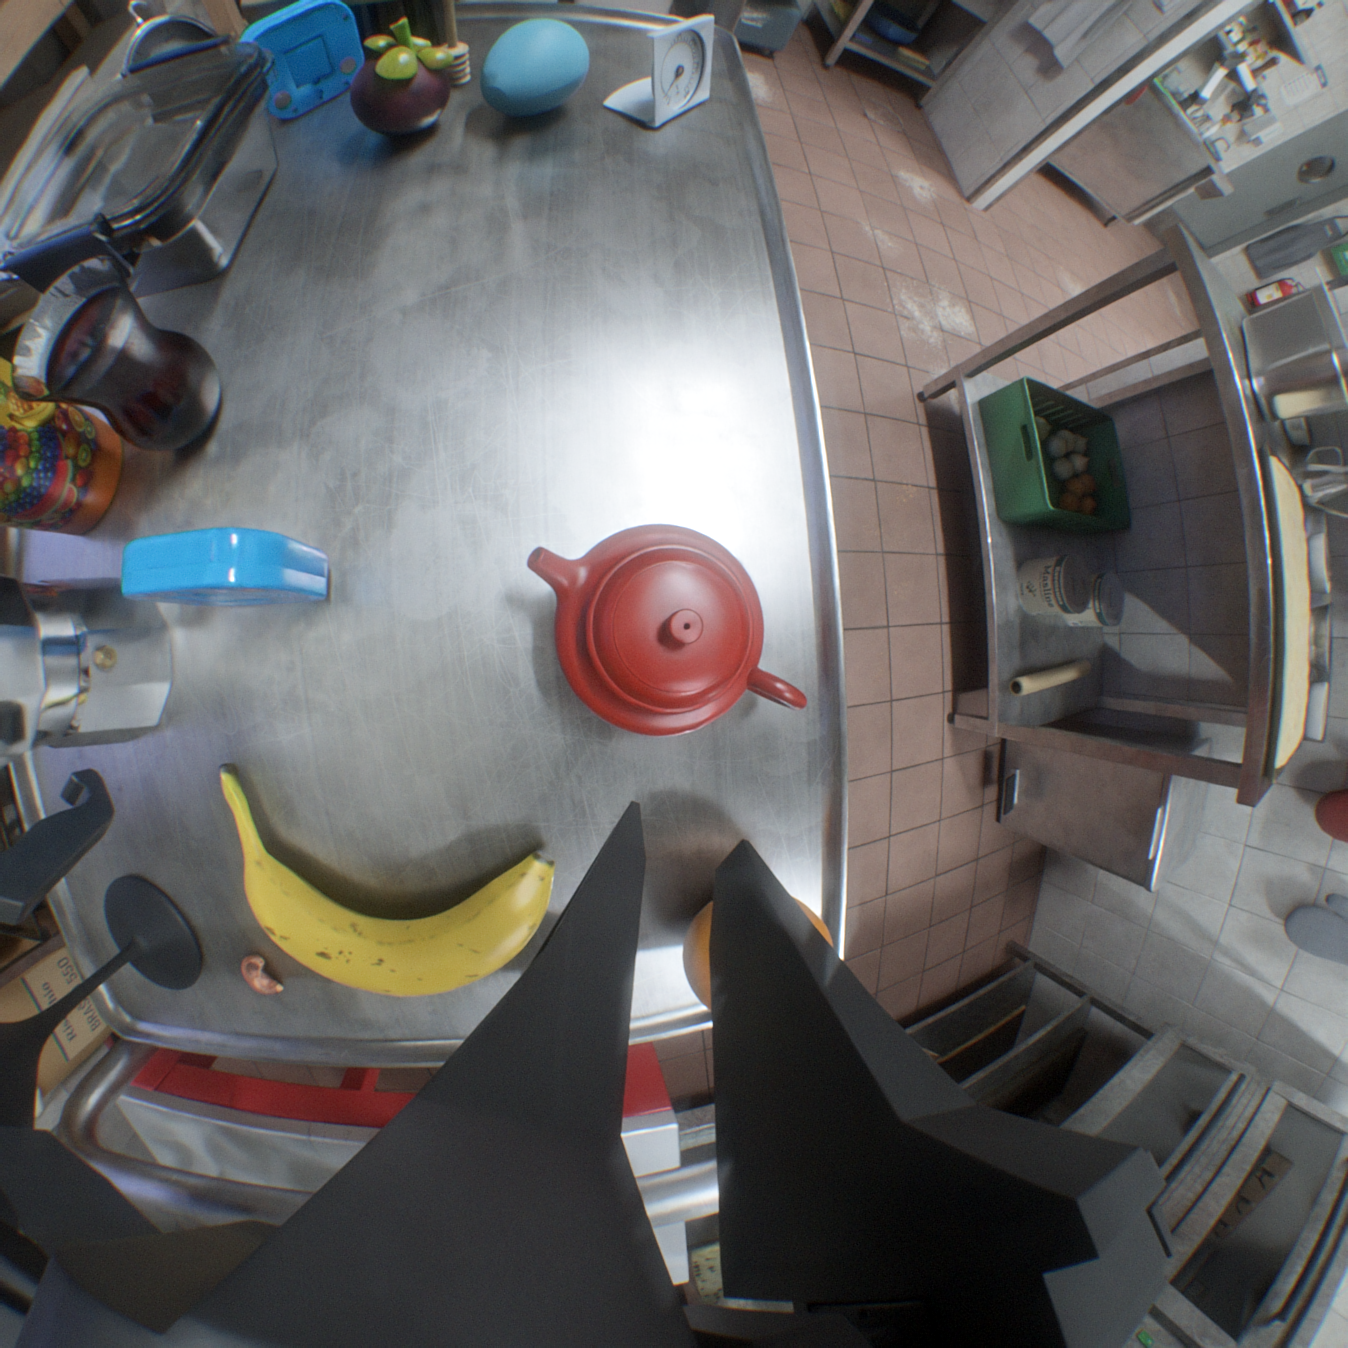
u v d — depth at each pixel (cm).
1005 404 96.5
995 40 71.0
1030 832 125.9
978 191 120.3
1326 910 50.0
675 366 20.8
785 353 22.3
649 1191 12.7
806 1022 5.5
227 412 14.8
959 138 114.2
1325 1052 39.1
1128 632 118.6
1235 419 42.7
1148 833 86.0
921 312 122.2
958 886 140.1
